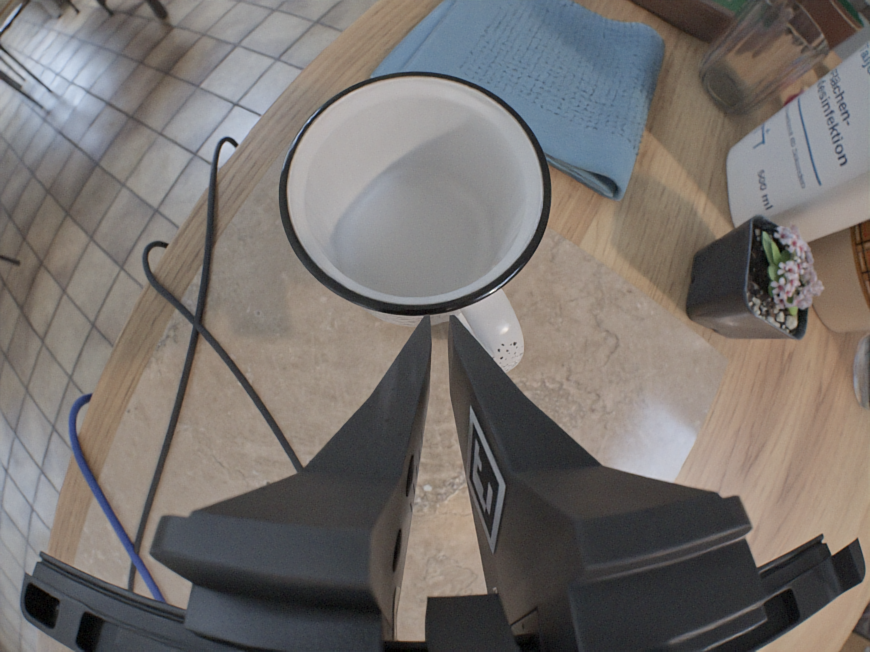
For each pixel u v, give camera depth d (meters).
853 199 0.115
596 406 0.191
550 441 0.065
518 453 0.063
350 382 0.189
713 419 0.193
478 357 0.089
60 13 1.078
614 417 0.191
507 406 0.074
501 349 0.127
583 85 0.207
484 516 0.076
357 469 0.059
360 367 0.191
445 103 0.136
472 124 0.142
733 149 0.206
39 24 1.099
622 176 0.187
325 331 0.192
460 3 0.212
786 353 0.200
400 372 0.083
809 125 0.130
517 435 0.067
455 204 0.196
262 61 1.031
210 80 1.020
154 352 0.188
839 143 0.110
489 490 0.071
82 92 1.017
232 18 1.060
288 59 1.033
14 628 0.690
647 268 0.203
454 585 0.177
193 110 1.004
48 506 0.819
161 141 0.988
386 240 0.193
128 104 1.007
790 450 0.191
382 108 0.138
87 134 0.991
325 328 0.192
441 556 0.179
